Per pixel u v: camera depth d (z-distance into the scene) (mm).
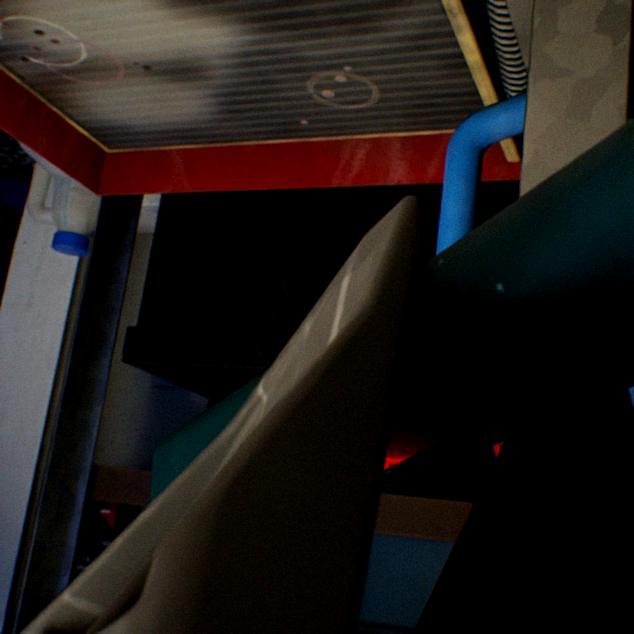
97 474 889
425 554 796
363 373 110
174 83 766
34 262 1270
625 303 108
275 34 674
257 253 935
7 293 1271
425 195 884
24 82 799
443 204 451
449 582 153
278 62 712
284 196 943
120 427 1260
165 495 135
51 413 1196
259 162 857
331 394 105
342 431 103
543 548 138
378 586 803
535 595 135
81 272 1246
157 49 716
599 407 141
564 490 139
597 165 98
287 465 95
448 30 641
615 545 126
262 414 136
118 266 927
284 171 844
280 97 766
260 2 637
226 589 84
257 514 90
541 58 276
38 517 844
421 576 792
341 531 95
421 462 159
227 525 87
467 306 116
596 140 263
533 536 141
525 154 269
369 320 115
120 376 1284
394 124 787
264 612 85
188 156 889
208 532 86
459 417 140
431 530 757
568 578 131
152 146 895
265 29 669
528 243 106
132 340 955
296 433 98
